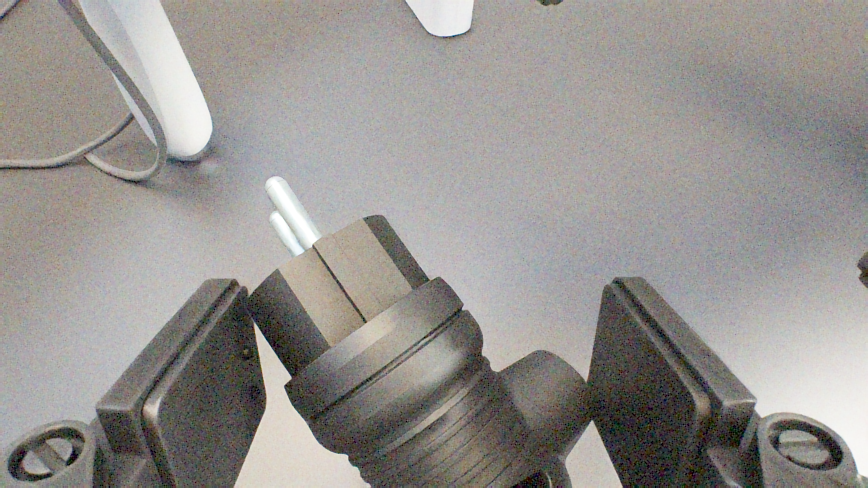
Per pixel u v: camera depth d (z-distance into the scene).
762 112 0.328
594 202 0.273
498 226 0.260
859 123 0.334
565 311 0.236
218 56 0.324
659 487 0.066
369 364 0.072
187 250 0.242
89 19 0.187
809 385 0.220
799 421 0.055
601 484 0.194
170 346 0.065
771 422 0.054
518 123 0.302
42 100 0.296
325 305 0.077
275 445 0.196
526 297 0.239
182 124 0.241
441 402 0.075
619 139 0.301
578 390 0.089
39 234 0.241
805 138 0.317
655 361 0.070
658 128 0.309
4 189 0.255
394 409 0.072
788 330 0.236
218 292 0.082
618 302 0.084
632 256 0.255
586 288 0.243
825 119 0.332
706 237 0.265
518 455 0.076
